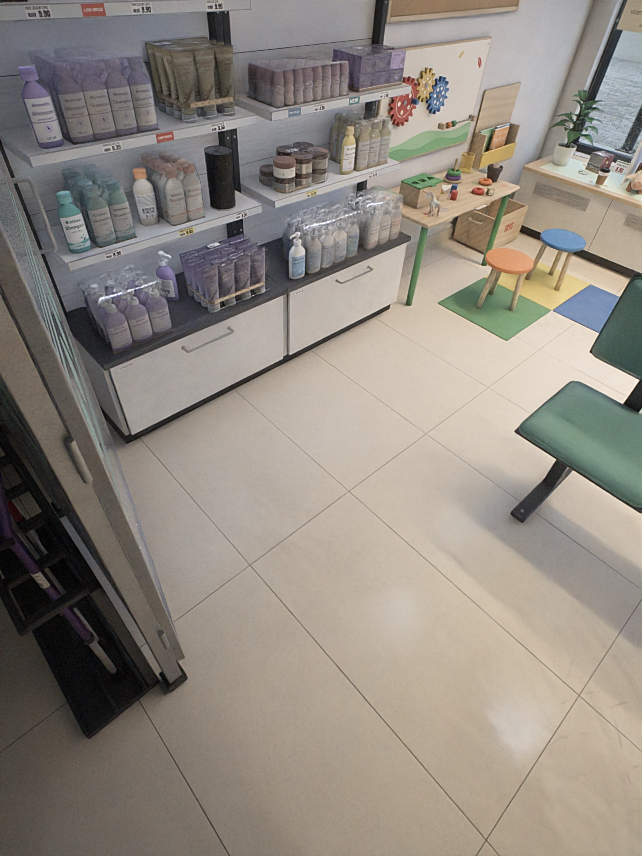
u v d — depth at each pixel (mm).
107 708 1388
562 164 3483
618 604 1711
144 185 1691
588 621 1663
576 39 3330
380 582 1721
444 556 1804
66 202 1511
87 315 1940
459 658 1557
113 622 1108
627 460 1573
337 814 1274
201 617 1606
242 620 1606
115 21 1535
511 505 1979
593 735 1429
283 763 1344
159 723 1395
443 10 2407
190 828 1242
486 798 1314
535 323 2904
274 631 1586
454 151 3109
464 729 1422
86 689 1419
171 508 1890
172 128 1584
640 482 1519
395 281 2719
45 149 1395
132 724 1390
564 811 1304
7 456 1235
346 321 2614
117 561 926
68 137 1452
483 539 1863
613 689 1518
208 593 1663
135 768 1321
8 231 660
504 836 1262
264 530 1842
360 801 1295
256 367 2321
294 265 2154
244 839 1232
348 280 2361
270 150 2162
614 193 3181
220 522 1857
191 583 1685
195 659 1516
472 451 2172
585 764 1379
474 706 1465
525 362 2638
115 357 1771
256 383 2415
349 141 2137
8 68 1427
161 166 1689
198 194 1783
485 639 1603
